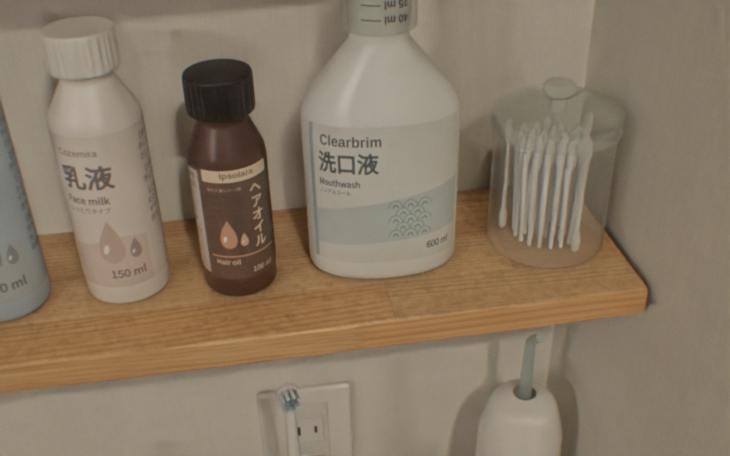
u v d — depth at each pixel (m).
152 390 0.611
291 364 0.619
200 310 0.458
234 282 0.459
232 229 0.440
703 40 0.391
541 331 0.642
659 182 0.451
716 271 0.403
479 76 0.520
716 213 0.397
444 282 0.474
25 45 0.465
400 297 0.463
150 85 0.489
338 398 0.637
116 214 0.430
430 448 0.692
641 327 0.491
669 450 0.471
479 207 0.541
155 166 0.517
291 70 0.498
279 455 0.659
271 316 0.452
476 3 0.494
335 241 0.463
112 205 0.427
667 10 0.421
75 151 0.410
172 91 0.493
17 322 0.452
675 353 0.453
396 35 0.413
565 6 0.504
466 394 0.665
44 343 0.437
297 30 0.486
